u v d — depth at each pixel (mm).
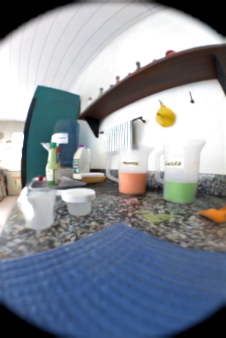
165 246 71
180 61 158
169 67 205
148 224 129
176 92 310
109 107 566
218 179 215
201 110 249
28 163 764
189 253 53
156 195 282
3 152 2215
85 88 1045
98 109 588
